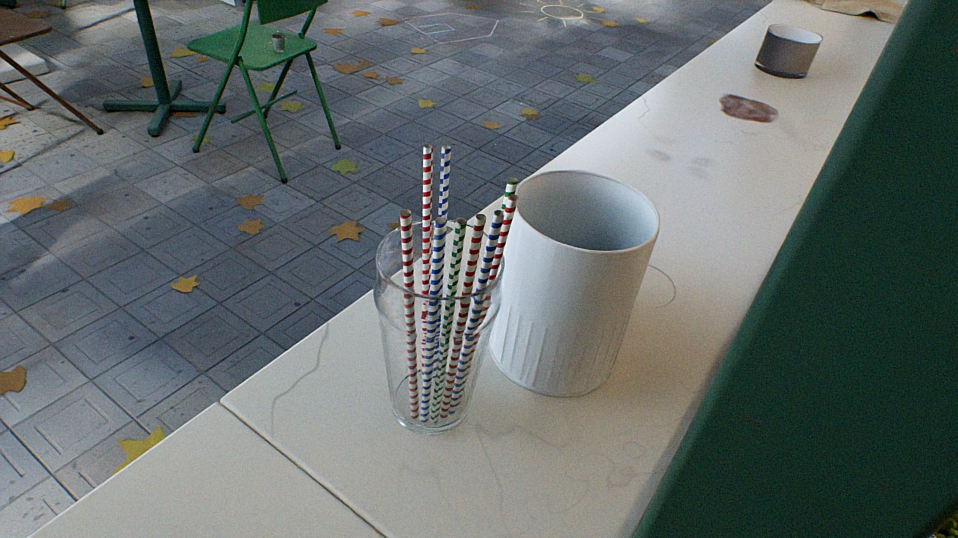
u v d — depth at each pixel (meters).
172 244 2.118
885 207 0.108
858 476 0.137
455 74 3.506
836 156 0.110
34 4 3.767
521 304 0.463
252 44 2.388
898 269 0.112
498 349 0.515
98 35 3.484
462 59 3.695
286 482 0.423
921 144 0.101
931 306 0.112
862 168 0.108
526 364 0.491
